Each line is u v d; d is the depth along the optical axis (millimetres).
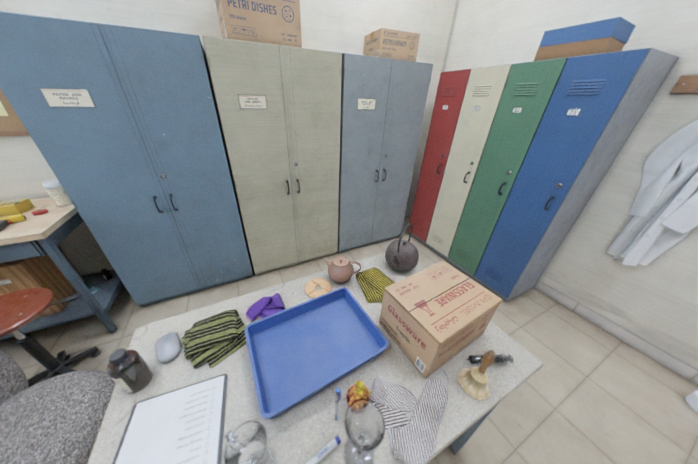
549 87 1409
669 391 1371
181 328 780
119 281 1808
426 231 2616
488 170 1845
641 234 1412
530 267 1803
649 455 1115
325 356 702
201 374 652
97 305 1505
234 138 1548
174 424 547
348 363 684
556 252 1926
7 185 1485
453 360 704
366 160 2105
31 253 1228
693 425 1226
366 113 1891
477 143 1882
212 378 640
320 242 2316
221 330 741
